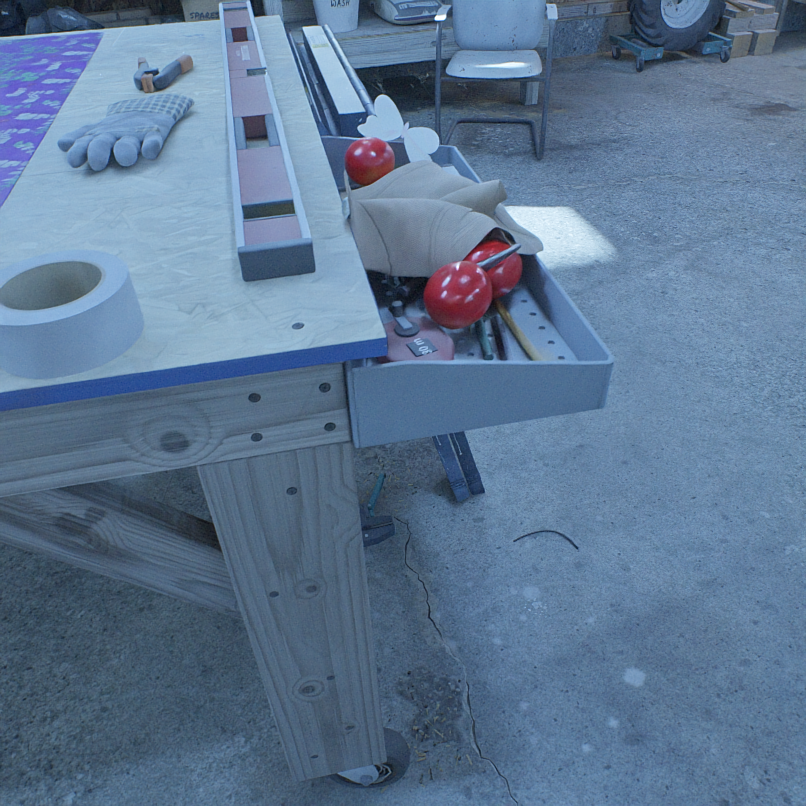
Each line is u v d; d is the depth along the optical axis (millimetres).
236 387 578
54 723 1312
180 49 1333
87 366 535
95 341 529
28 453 577
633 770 1210
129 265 666
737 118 3753
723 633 1406
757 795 1173
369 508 1671
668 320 2281
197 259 671
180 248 690
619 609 1457
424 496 1722
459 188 835
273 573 732
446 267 704
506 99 4153
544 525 1637
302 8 3852
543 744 1250
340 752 1003
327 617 798
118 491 710
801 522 1617
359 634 831
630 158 3370
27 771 1246
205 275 646
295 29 3718
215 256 674
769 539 1583
